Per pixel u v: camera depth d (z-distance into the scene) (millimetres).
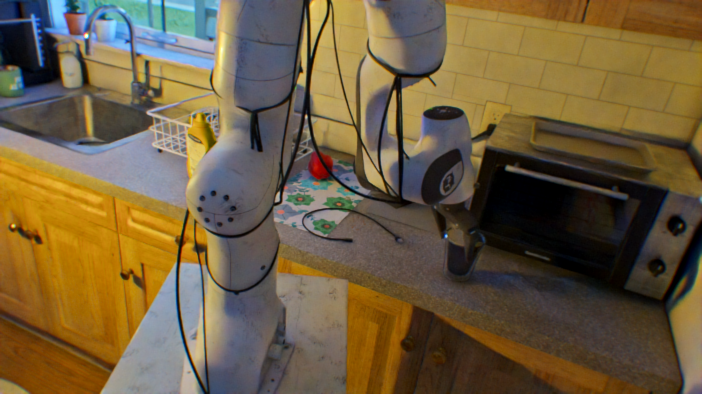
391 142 867
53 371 1871
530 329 962
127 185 1311
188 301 957
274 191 682
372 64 725
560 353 953
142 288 1499
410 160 819
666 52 1214
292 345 869
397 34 660
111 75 1987
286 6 582
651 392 950
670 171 1078
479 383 1112
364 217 1292
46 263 1665
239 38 589
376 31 677
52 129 1858
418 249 1180
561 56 1310
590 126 1345
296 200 1335
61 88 1973
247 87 613
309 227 1216
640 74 1253
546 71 1339
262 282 768
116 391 758
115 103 1891
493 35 1359
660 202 1006
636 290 1082
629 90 1276
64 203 1496
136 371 796
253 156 650
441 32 677
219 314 774
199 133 1298
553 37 1301
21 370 1861
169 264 1402
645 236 1040
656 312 1057
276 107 642
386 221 1286
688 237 999
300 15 604
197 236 1316
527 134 1210
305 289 1028
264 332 780
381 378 1239
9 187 1584
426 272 1098
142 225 1398
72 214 1507
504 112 1423
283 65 615
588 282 1131
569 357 949
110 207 1413
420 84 1494
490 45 1372
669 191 982
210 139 1306
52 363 1904
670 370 903
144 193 1282
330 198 1367
